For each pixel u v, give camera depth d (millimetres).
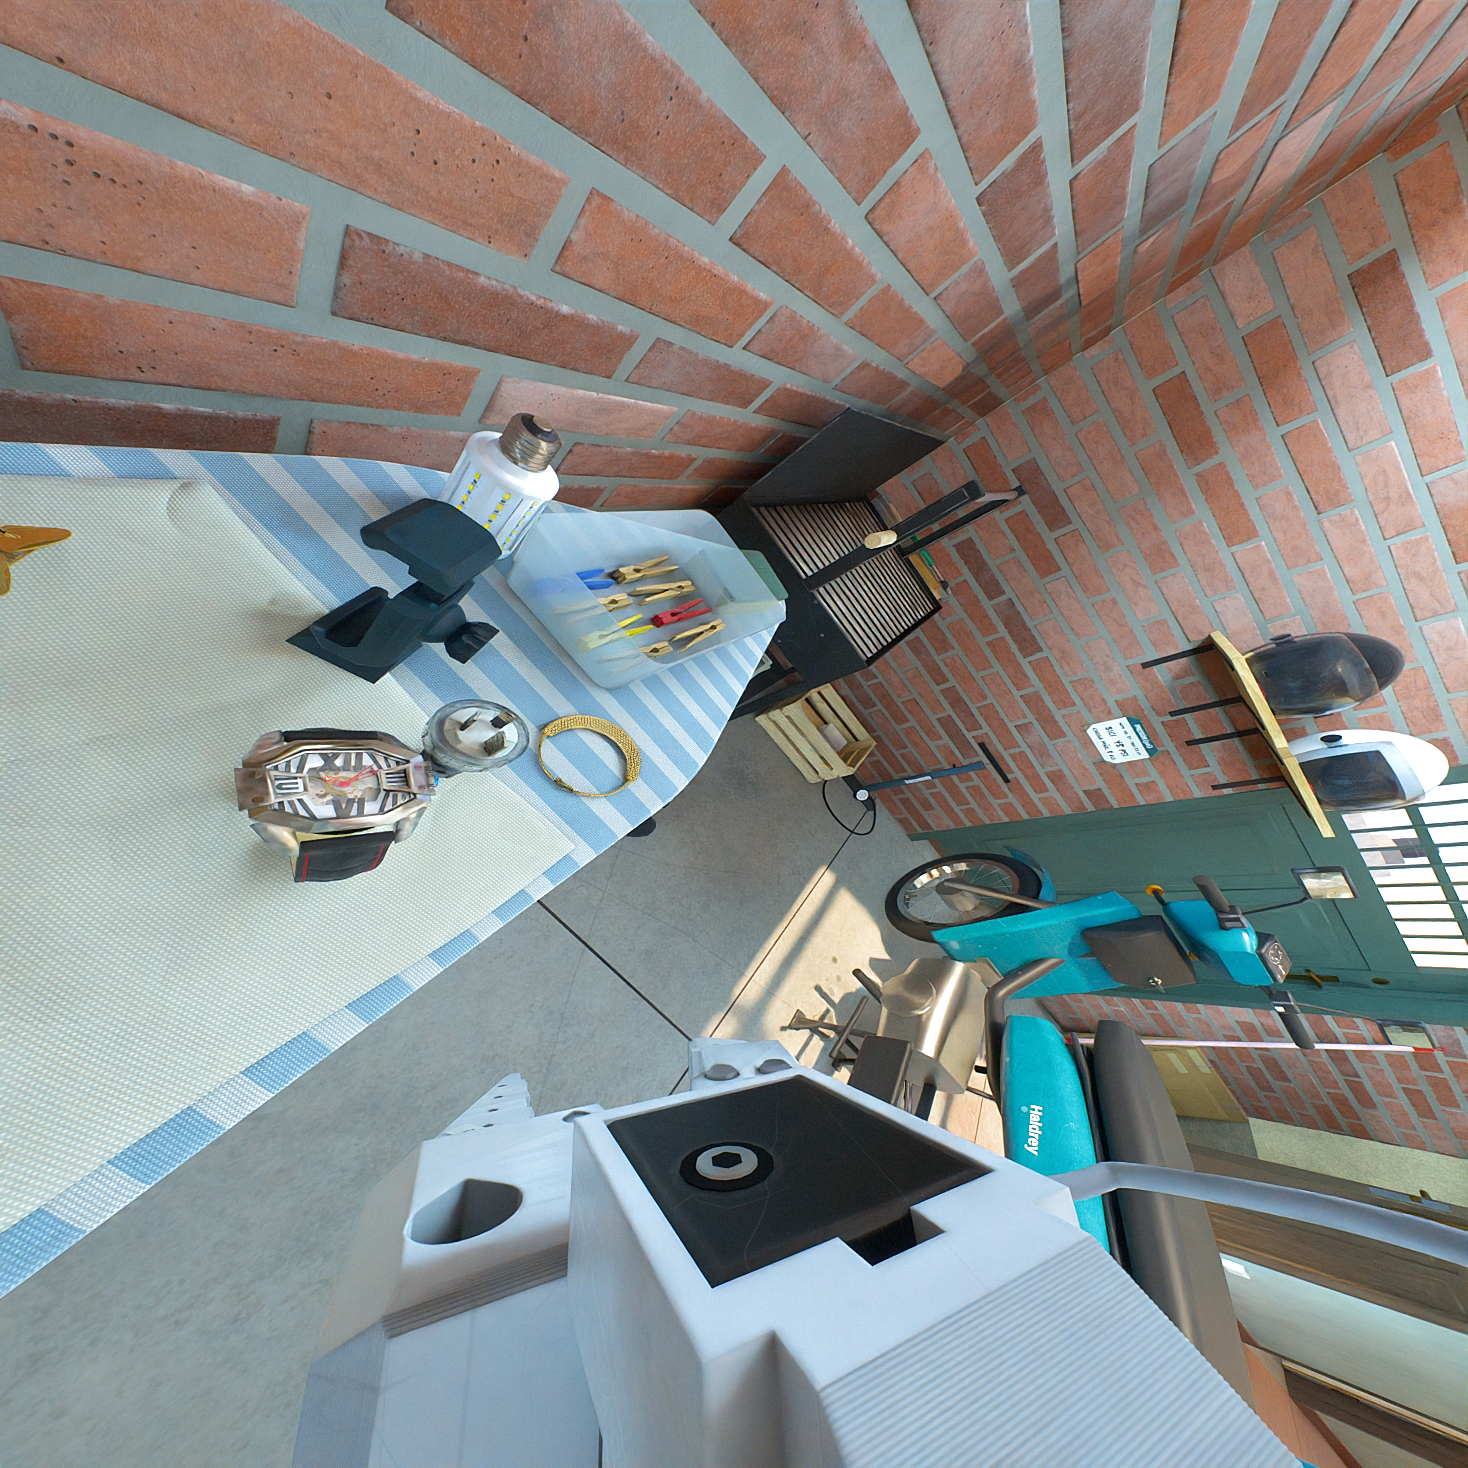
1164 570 1309
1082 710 1619
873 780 2206
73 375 263
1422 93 695
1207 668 1395
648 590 415
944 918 2263
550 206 295
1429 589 1117
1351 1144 2171
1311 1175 1651
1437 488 1027
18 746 175
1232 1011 2074
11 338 237
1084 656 1520
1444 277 886
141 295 245
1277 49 467
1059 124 428
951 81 339
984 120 383
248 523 249
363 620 243
